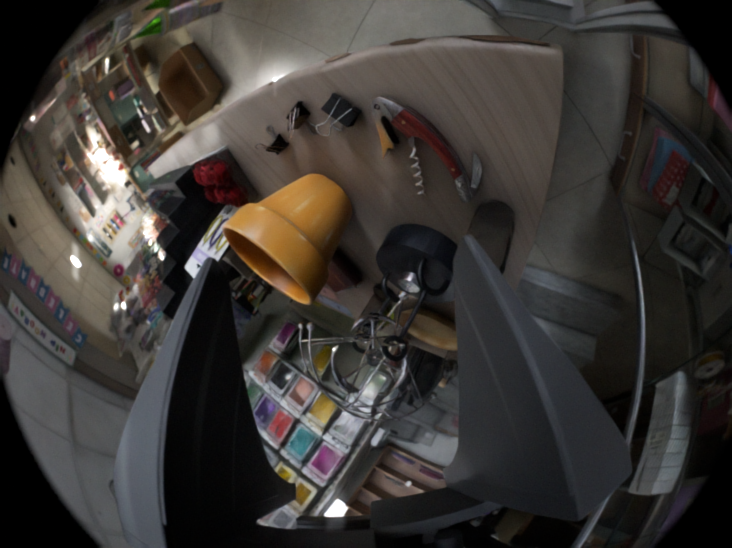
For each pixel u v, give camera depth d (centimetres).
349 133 21.2
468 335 6.6
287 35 79.1
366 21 64.1
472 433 6.4
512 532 87.7
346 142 22.4
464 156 17.5
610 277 98.7
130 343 140.8
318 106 19.8
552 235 108.0
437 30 58.2
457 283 7.1
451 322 41.9
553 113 10.6
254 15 67.7
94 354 84.6
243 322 157.6
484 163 17.0
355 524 6.9
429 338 52.2
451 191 21.2
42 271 62.2
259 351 173.1
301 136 24.3
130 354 131.0
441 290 26.3
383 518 5.9
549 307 131.2
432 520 5.1
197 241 50.8
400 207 26.6
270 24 73.3
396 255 28.6
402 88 15.0
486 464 5.4
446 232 26.0
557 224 101.1
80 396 54.2
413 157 19.6
